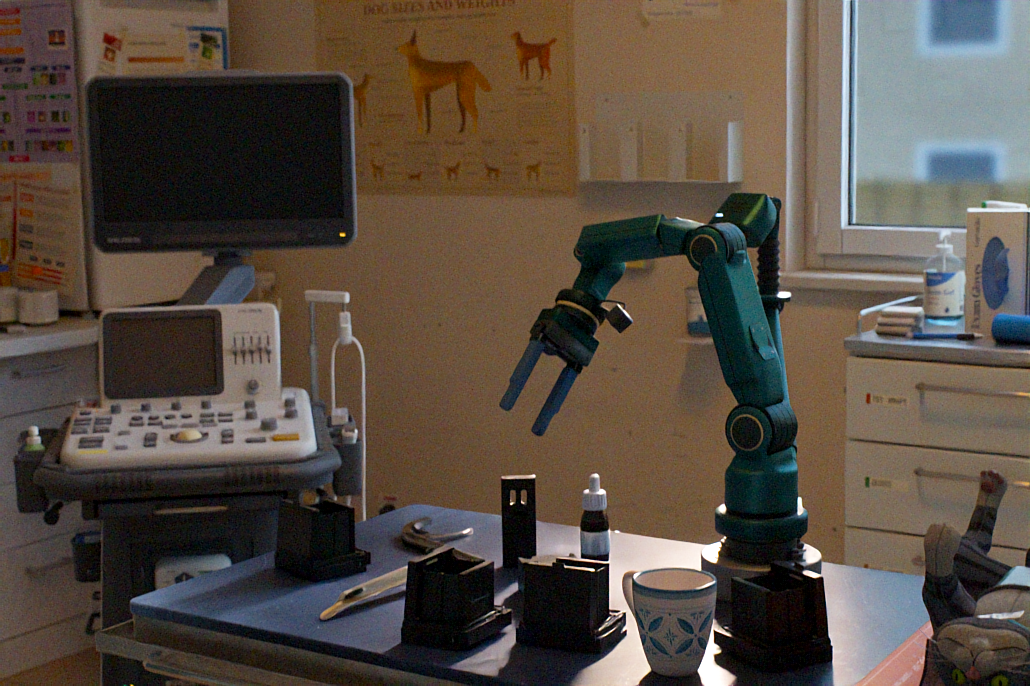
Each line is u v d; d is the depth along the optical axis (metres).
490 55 4.159
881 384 3.137
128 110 3.388
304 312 4.606
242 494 3.040
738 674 1.788
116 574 3.150
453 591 1.896
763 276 2.423
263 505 3.023
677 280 3.951
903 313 3.211
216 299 3.416
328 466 2.967
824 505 3.815
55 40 4.154
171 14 4.318
